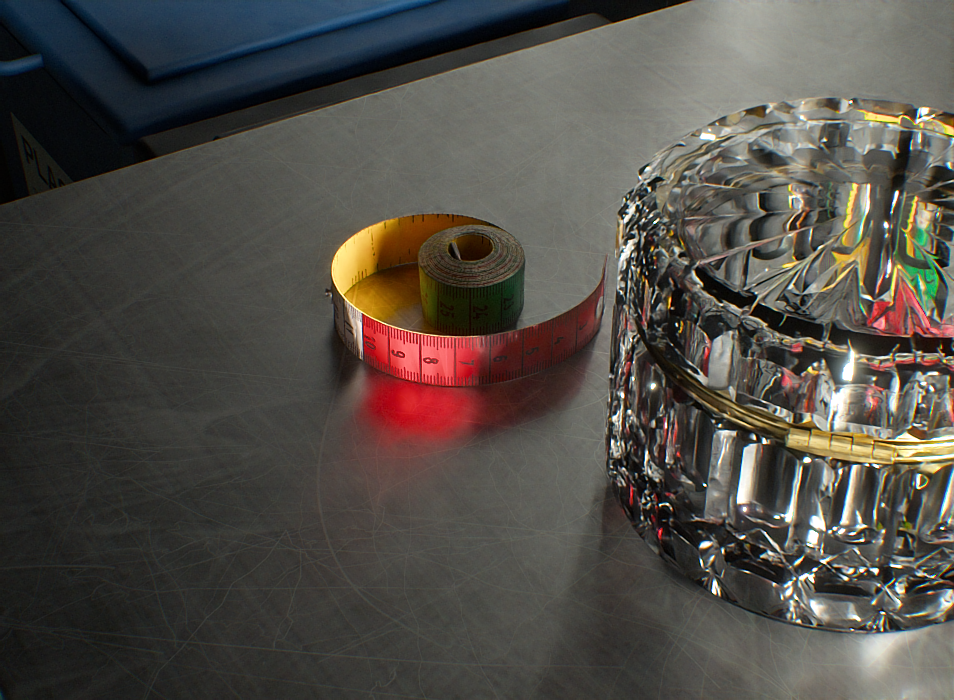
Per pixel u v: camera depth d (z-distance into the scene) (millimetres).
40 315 532
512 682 414
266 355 517
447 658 420
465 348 497
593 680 415
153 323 529
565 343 512
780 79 658
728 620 431
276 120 1162
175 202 584
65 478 472
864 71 664
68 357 515
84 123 1279
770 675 416
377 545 452
